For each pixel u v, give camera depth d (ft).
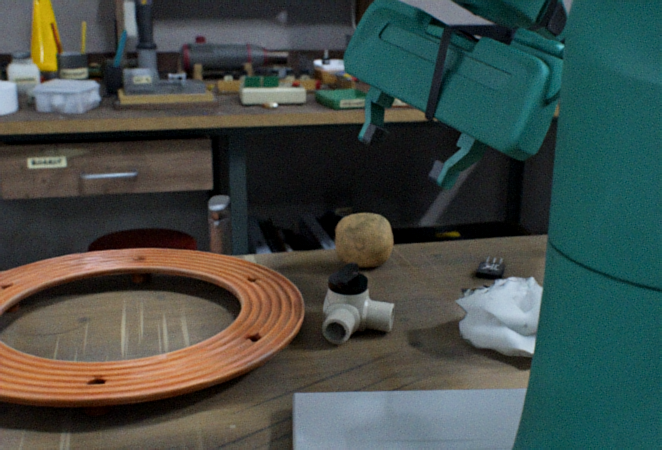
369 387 1.697
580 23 0.935
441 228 8.610
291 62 8.098
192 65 6.951
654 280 0.881
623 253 0.898
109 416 1.579
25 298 2.125
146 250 2.285
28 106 5.943
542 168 9.166
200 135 6.180
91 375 1.592
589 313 0.949
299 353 1.842
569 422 0.994
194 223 8.443
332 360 1.811
